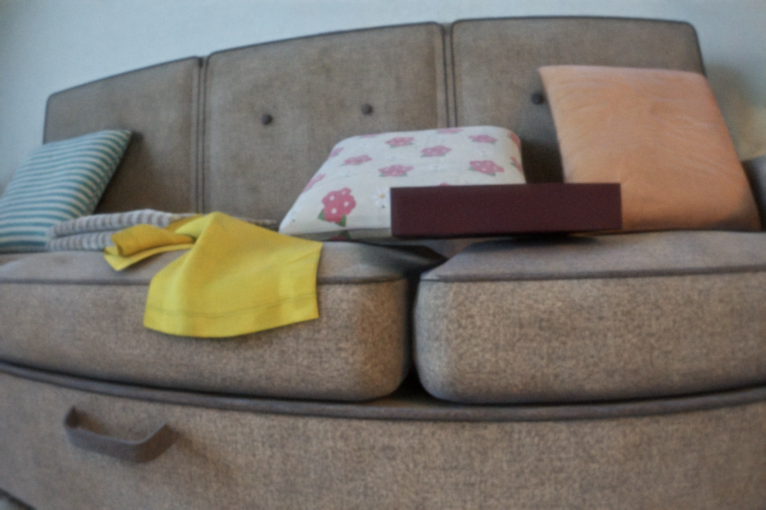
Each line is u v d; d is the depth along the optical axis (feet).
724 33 3.789
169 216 2.524
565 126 3.036
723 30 3.790
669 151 2.759
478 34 3.630
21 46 5.465
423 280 1.537
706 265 1.322
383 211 2.617
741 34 3.743
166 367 1.621
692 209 2.652
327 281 1.519
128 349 1.639
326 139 3.854
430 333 1.454
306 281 1.523
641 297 1.323
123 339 1.643
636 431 1.319
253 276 1.568
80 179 3.696
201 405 1.577
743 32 3.735
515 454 1.392
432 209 1.478
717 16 3.794
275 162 3.947
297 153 3.902
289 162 3.919
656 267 1.356
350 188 2.705
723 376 1.275
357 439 1.485
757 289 1.244
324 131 3.854
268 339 1.529
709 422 1.270
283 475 1.536
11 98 5.476
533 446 1.381
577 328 1.350
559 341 1.360
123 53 5.041
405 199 1.483
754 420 1.232
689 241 1.423
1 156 5.501
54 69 5.285
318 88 3.855
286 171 3.922
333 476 1.502
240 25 4.739
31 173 3.876
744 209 2.605
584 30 3.466
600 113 2.963
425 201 1.479
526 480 1.385
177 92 4.129
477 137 3.148
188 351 1.588
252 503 1.561
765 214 2.676
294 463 1.527
